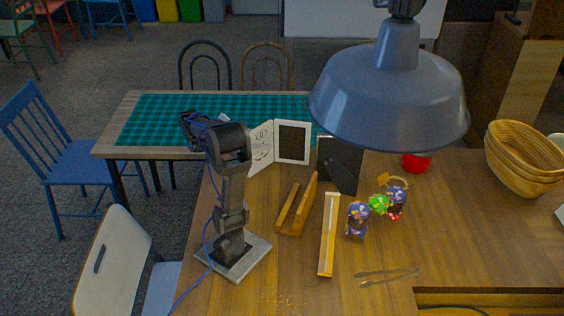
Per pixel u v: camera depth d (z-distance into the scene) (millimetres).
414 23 711
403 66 729
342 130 729
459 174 1476
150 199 2783
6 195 2799
